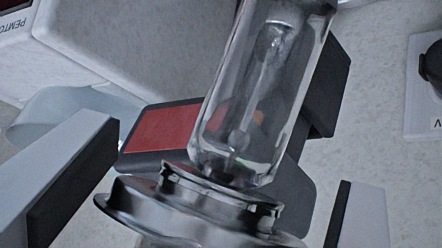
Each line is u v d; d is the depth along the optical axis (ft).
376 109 1.608
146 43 1.516
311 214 1.187
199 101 1.083
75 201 0.377
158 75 1.539
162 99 1.551
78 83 1.534
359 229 0.348
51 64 1.452
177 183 0.371
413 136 1.478
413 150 1.504
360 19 1.742
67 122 0.404
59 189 0.352
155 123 1.107
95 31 1.398
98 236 2.062
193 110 1.071
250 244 0.342
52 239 0.358
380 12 1.710
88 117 0.412
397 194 1.488
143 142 1.087
